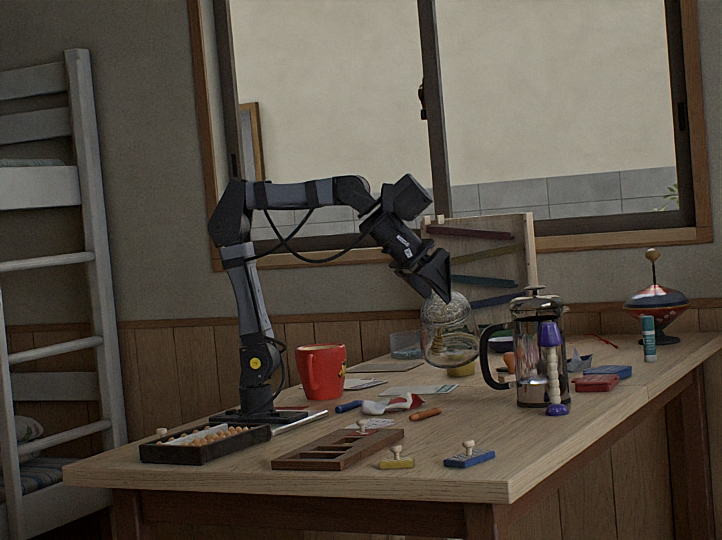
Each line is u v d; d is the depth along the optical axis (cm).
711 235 311.7
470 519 185.2
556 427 209.8
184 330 390.8
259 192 230.5
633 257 322.4
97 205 396.3
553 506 338.5
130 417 404.0
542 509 340.1
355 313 361.4
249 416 233.7
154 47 386.9
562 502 337.2
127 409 404.3
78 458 415.9
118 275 401.6
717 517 318.0
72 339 412.5
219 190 381.7
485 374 232.2
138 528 215.3
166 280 392.8
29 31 409.7
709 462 313.1
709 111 310.2
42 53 408.0
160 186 390.6
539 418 219.2
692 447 310.1
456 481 178.8
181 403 393.9
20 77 406.0
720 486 316.9
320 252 364.7
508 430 210.8
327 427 228.5
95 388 403.1
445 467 186.8
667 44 316.8
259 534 384.5
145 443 211.2
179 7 381.2
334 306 365.2
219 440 207.7
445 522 188.9
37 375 414.2
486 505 183.8
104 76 397.0
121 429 401.1
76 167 390.6
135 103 392.2
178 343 392.4
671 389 288.5
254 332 232.0
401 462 188.5
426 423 223.8
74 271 409.9
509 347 307.2
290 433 225.7
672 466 322.2
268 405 234.8
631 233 321.1
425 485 181.2
